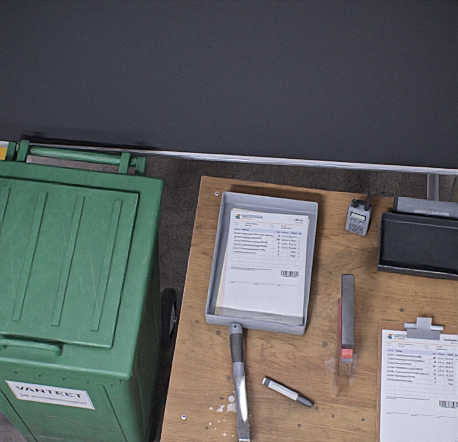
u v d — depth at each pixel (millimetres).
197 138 3024
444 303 2866
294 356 2813
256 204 2983
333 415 2747
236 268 2909
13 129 3060
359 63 2675
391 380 2777
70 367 2696
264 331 2843
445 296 2874
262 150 3050
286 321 2845
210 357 2816
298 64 2698
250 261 2917
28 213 2854
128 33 2646
